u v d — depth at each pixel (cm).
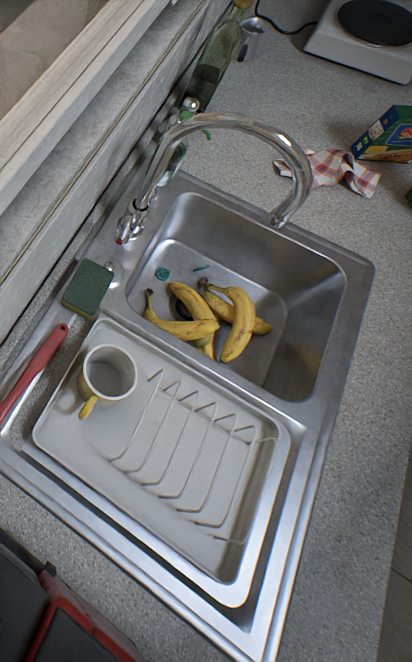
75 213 77.3
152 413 73.4
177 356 78.5
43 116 60.5
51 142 62.4
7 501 67.4
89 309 79.3
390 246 89.1
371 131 96.1
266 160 100.5
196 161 100.5
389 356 78.2
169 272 104.3
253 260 99.3
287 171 97.1
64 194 66.6
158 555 64.2
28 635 43.7
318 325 85.5
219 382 76.2
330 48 113.9
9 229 60.9
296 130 105.0
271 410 73.6
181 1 86.8
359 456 70.3
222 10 118.8
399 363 77.6
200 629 59.7
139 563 63.3
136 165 100.0
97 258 87.2
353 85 112.4
